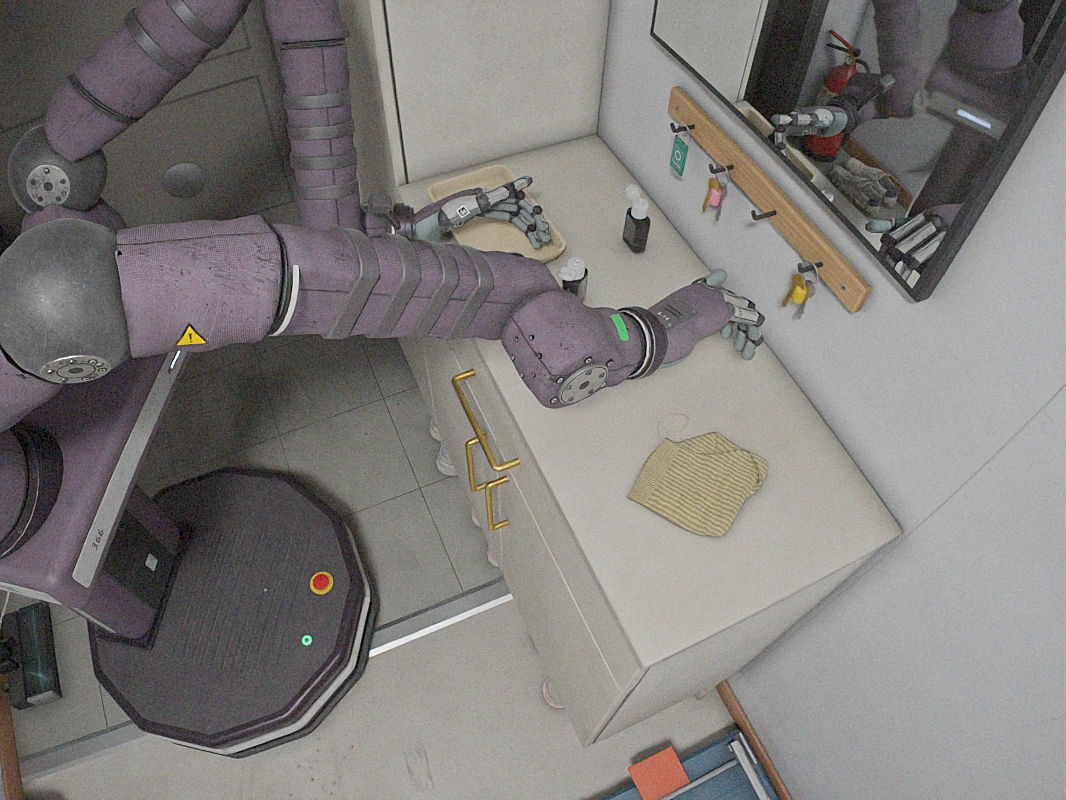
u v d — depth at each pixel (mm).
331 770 1450
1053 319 530
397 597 1667
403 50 924
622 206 1091
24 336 354
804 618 1104
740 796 1319
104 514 724
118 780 1404
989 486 658
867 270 726
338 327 493
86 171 708
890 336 727
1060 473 569
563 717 1527
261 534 1471
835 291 764
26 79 1480
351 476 1837
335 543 1467
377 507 1791
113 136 699
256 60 1748
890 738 963
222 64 1713
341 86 748
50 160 675
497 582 1690
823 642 1069
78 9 1418
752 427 879
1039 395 568
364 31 944
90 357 378
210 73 1717
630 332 596
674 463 839
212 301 403
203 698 1283
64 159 684
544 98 1090
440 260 514
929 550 774
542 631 1296
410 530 1760
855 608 957
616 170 1139
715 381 915
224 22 674
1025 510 621
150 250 387
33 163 670
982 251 577
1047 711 653
